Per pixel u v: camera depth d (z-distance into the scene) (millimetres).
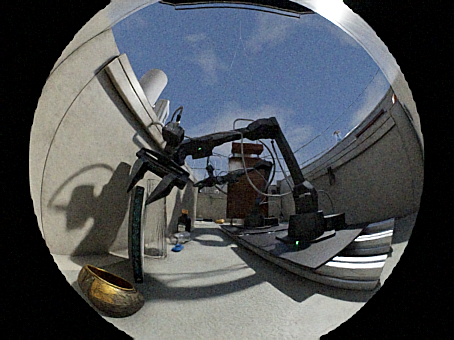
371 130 251
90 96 99
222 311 71
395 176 120
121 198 220
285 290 104
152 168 275
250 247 368
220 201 1778
